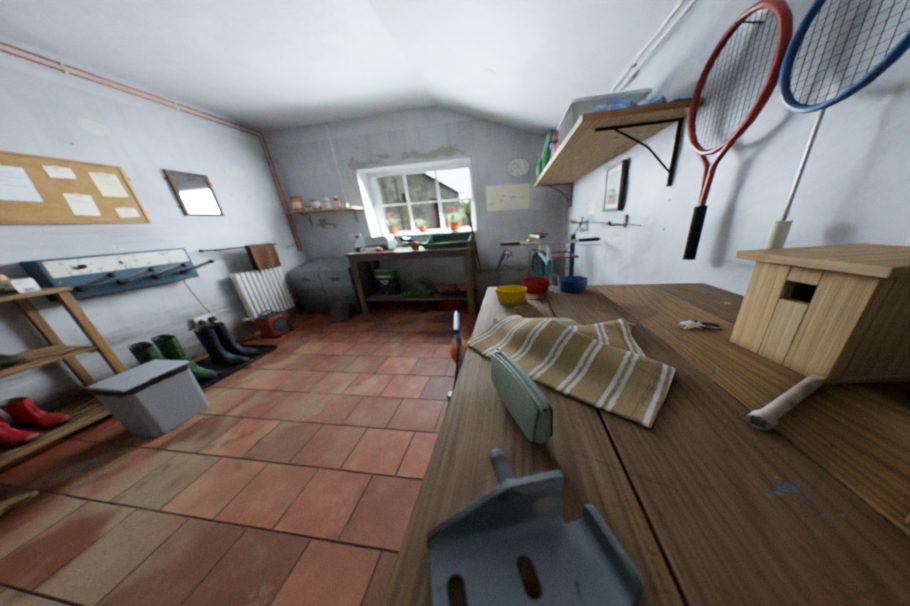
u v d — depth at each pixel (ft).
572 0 3.175
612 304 2.066
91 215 5.304
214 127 7.626
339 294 9.486
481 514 0.561
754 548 0.549
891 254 0.956
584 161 4.719
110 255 5.293
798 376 1.075
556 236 9.119
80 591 2.390
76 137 5.183
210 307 7.376
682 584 0.504
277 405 4.815
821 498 0.632
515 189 8.718
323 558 2.512
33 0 3.865
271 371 6.036
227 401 5.032
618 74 4.264
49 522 3.015
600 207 5.431
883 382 1.008
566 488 0.695
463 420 0.959
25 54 4.664
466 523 0.563
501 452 0.648
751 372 1.121
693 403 0.966
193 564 2.533
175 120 6.736
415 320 8.673
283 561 2.509
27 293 3.887
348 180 9.487
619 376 1.111
